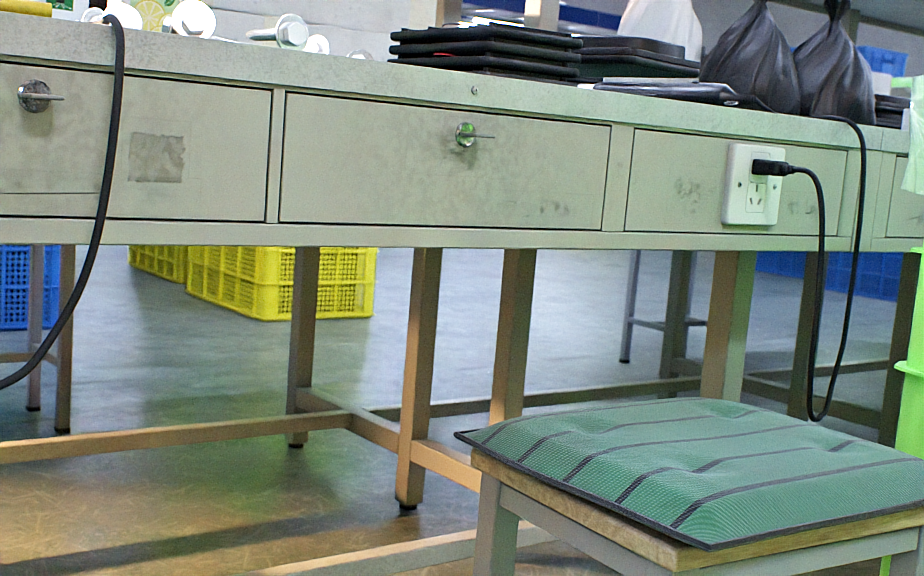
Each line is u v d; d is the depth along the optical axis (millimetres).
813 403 2765
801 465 800
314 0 1536
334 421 2197
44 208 749
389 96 901
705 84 1359
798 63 1930
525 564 1863
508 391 1834
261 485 2160
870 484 793
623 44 1120
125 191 781
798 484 759
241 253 4082
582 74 1271
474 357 3635
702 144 1140
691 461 795
